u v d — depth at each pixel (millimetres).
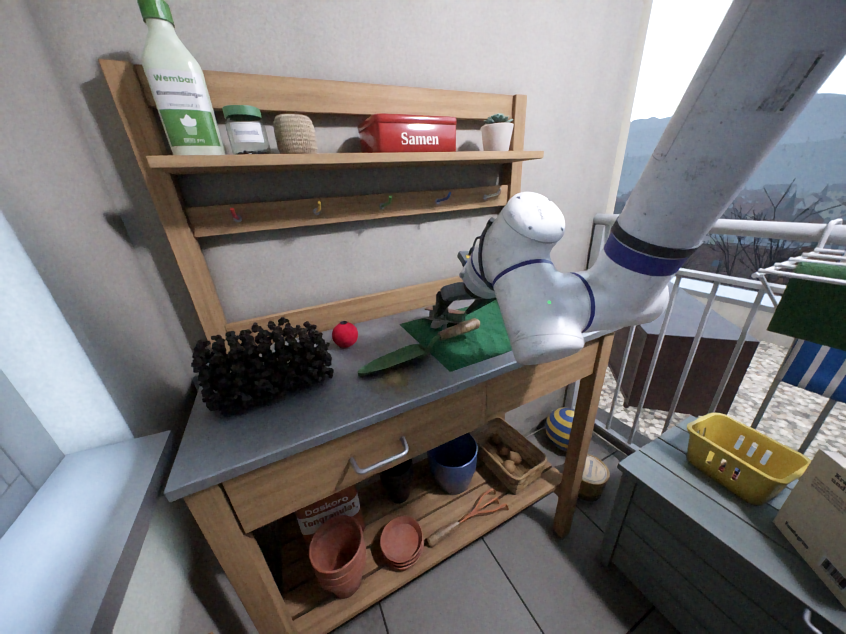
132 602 368
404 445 525
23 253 339
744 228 813
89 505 351
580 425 871
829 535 554
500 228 454
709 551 688
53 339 373
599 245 1188
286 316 736
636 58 1040
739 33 255
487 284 524
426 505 970
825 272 545
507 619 879
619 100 1042
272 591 542
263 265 717
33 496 360
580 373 764
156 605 409
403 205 787
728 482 728
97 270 464
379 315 850
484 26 761
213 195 631
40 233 368
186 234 597
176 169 492
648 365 1409
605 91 1001
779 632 604
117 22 499
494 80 819
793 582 565
